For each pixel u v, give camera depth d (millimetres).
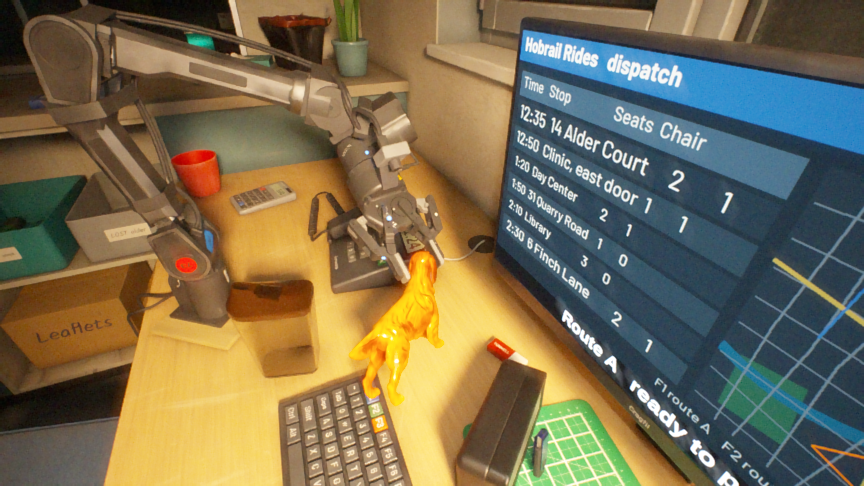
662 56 261
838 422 214
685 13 525
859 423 205
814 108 194
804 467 235
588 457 460
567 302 414
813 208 204
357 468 430
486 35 1000
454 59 890
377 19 1357
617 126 306
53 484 679
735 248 245
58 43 387
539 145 399
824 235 202
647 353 329
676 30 541
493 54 856
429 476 444
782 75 203
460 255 805
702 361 283
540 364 576
